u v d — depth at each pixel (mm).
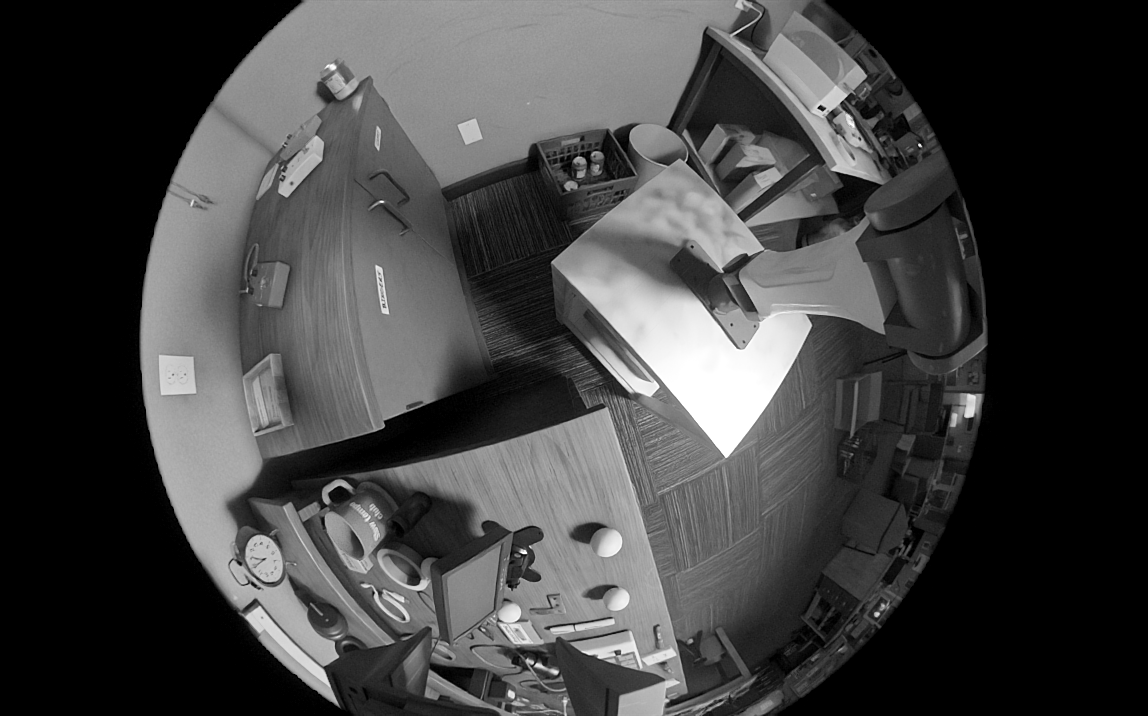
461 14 250
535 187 1091
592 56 515
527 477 308
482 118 689
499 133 795
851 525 857
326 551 291
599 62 545
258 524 150
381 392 293
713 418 385
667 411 650
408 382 369
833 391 1070
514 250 1074
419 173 636
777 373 391
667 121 912
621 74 610
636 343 389
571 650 67
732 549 1013
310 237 259
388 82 371
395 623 277
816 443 1051
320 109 299
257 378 238
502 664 277
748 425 385
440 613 155
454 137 727
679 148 863
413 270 496
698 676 889
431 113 573
